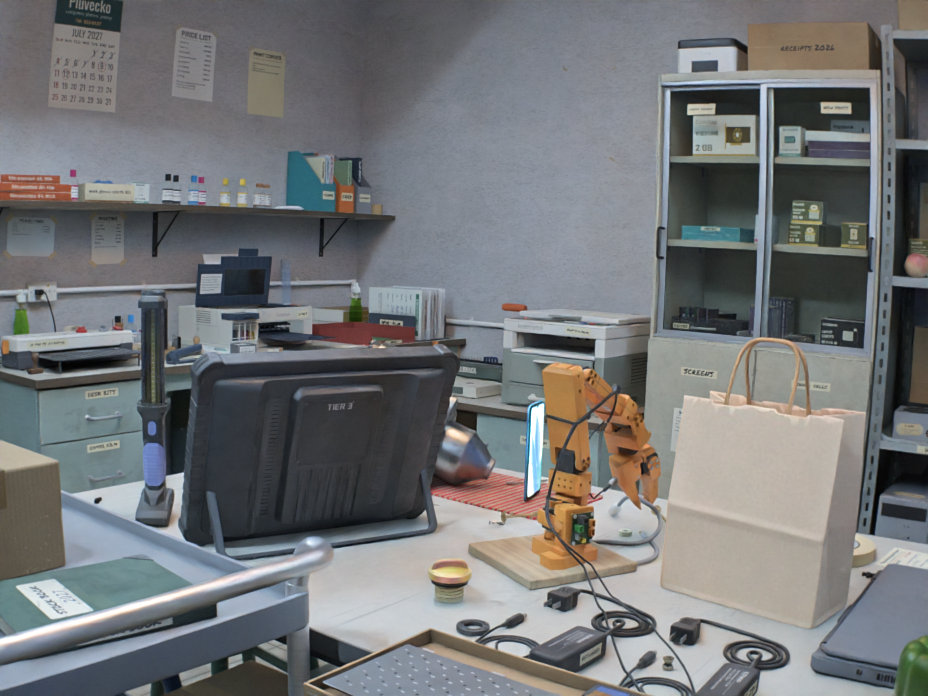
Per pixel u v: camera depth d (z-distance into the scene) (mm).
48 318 3224
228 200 3658
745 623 1046
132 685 780
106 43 3248
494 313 4062
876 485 2946
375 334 4016
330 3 4165
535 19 3805
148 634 866
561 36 3738
